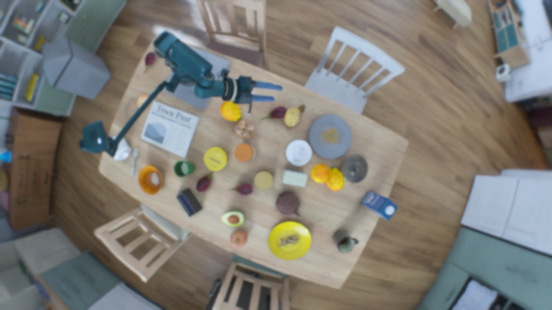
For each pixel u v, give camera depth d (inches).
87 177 63.02
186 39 66.00
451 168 66.20
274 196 35.23
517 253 28.92
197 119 35.15
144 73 35.61
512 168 67.39
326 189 35.45
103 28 60.69
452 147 66.55
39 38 33.04
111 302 44.40
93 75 55.56
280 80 36.04
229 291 50.80
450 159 66.33
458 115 67.20
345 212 35.35
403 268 64.24
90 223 62.19
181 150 34.87
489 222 47.79
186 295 62.20
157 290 61.90
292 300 63.05
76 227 61.74
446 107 67.14
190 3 66.68
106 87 64.67
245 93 21.27
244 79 20.90
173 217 34.66
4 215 28.34
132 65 65.23
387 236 64.66
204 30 66.26
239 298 45.14
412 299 63.66
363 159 33.10
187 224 34.68
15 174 33.07
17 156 33.64
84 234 61.78
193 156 35.20
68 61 40.39
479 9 71.46
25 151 37.86
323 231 35.14
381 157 35.88
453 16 61.07
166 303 61.70
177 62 18.04
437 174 65.94
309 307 63.01
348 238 34.03
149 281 61.99
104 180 63.24
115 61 65.16
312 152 35.65
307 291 63.32
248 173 35.29
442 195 65.68
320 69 46.60
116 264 61.79
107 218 62.63
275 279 63.32
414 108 66.70
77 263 47.98
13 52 24.56
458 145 66.66
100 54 65.15
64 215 61.68
